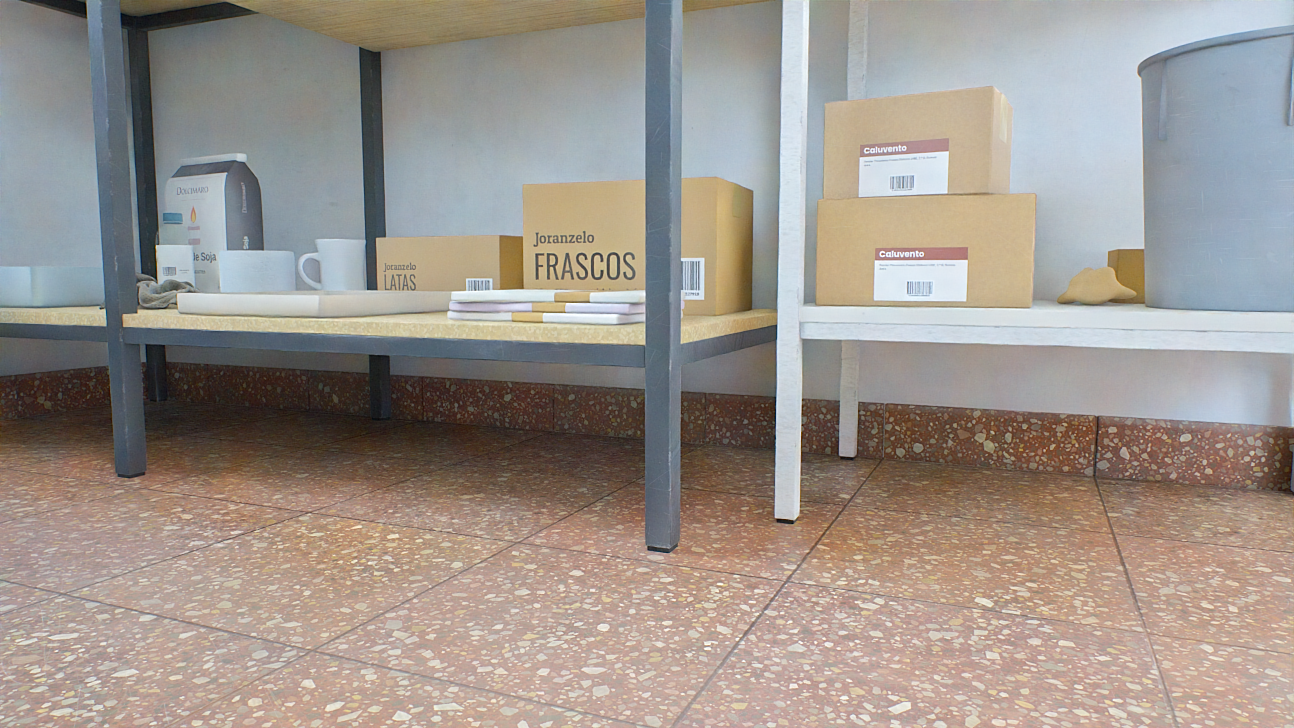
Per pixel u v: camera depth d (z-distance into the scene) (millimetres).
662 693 620
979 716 587
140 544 961
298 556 920
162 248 1622
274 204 1898
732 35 1456
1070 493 1185
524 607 779
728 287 1255
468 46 1664
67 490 1200
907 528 1022
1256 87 839
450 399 1742
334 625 739
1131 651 689
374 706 601
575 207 1259
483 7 1413
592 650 690
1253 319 835
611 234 1244
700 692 621
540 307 1025
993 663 667
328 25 1516
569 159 1599
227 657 678
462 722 580
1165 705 603
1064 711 594
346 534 998
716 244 1191
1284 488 1193
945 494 1179
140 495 1173
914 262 985
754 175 1463
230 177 1659
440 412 1755
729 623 744
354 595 808
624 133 1551
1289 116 826
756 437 1491
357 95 1780
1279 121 834
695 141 1499
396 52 1732
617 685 632
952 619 753
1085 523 1042
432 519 1059
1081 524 1038
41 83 1829
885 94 1366
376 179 1719
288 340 1122
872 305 1005
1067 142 1271
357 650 690
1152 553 930
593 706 601
